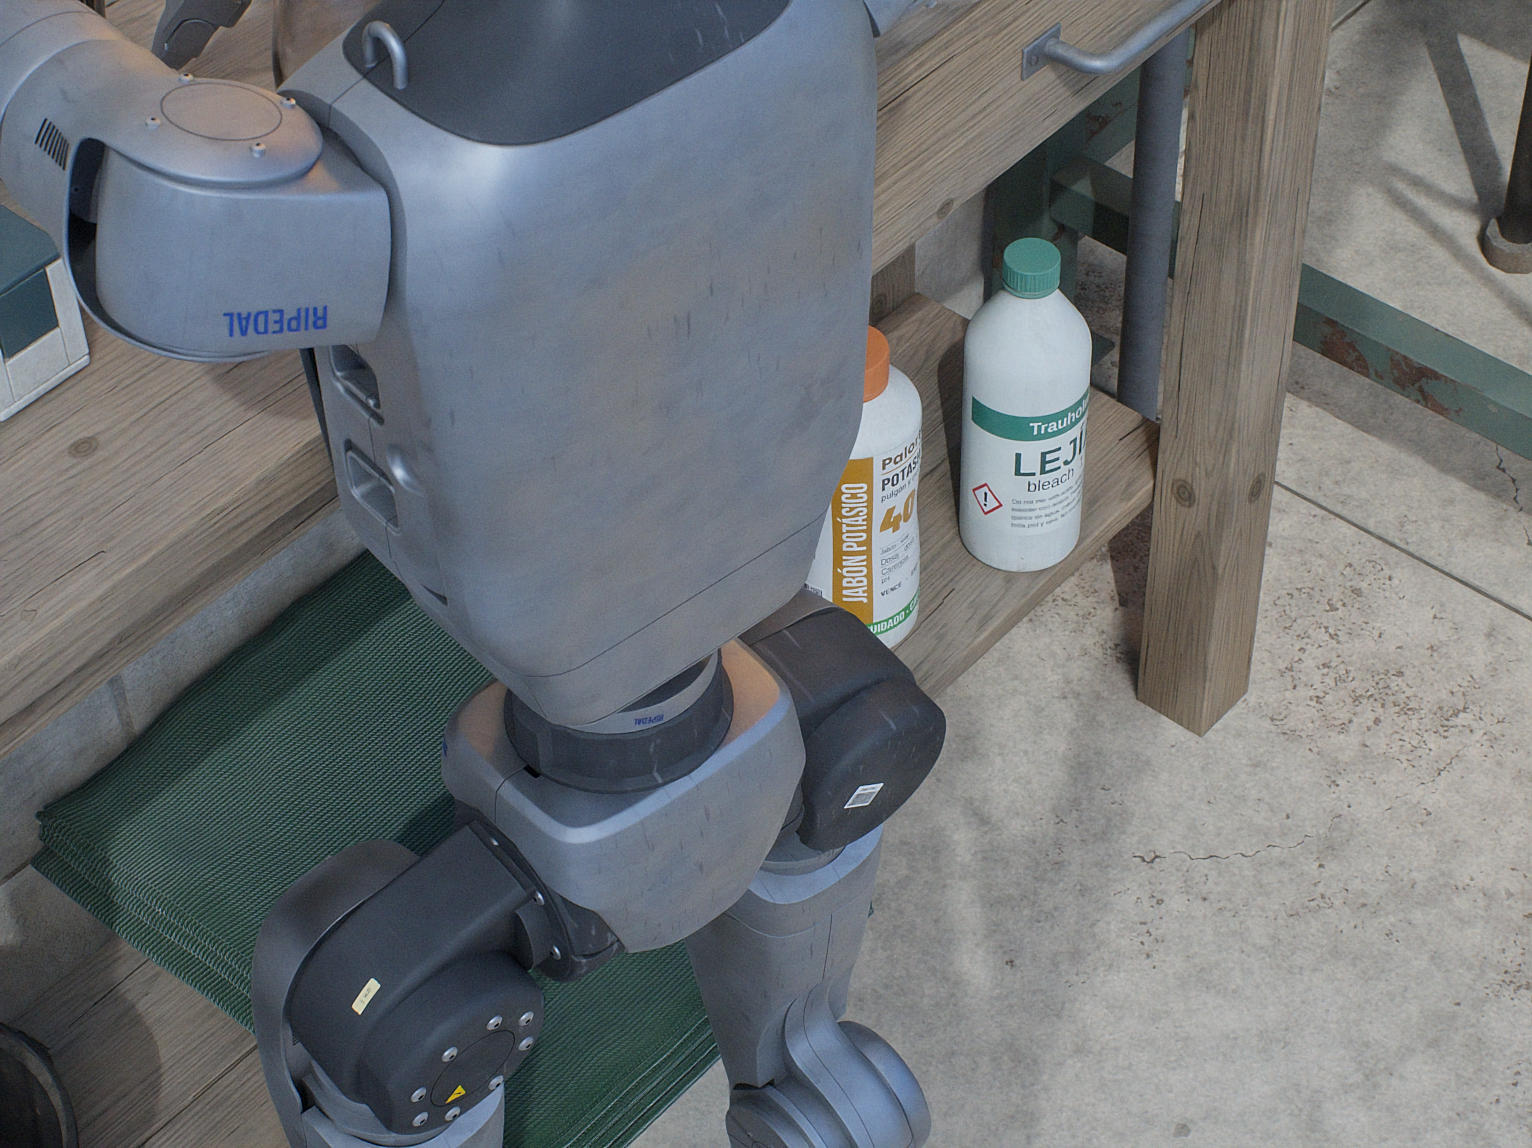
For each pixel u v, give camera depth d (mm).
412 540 1157
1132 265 2377
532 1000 1339
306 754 1977
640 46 1039
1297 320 2358
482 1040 1330
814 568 2038
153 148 1002
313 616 2042
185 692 2002
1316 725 2334
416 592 1190
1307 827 2267
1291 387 2590
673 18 1045
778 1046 1640
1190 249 2036
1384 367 2324
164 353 1035
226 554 1278
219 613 2041
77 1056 1882
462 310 1041
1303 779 2298
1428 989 2165
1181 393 2122
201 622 2031
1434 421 2558
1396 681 2363
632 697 1232
